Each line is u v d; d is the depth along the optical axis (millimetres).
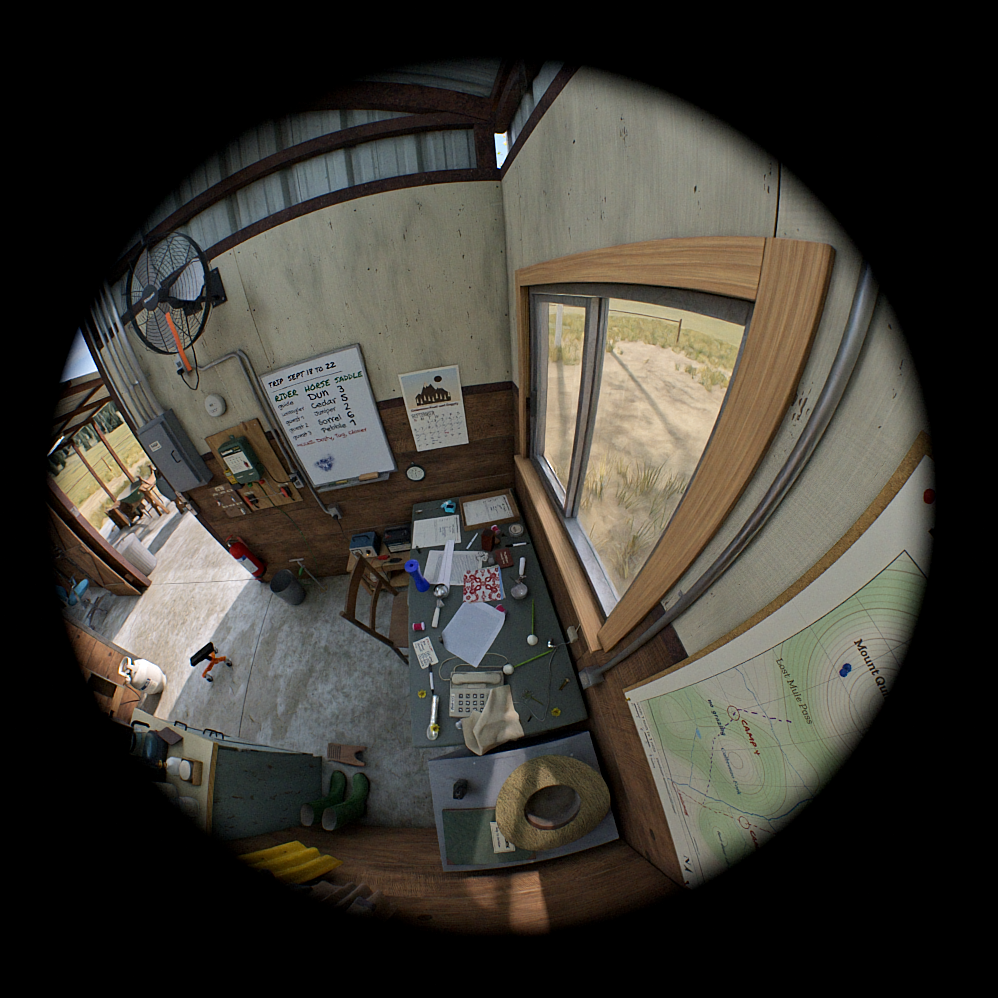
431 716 800
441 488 1717
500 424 1481
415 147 532
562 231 447
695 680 300
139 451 7968
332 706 1347
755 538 219
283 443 1285
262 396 1065
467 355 1193
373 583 2003
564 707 815
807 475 150
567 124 230
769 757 134
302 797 745
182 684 1192
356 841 571
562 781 556
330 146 422
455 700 833
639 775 435
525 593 1193
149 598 1794
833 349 96
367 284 883
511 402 1400
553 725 769
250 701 1262
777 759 123
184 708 1042
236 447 1127
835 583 117
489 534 1342
